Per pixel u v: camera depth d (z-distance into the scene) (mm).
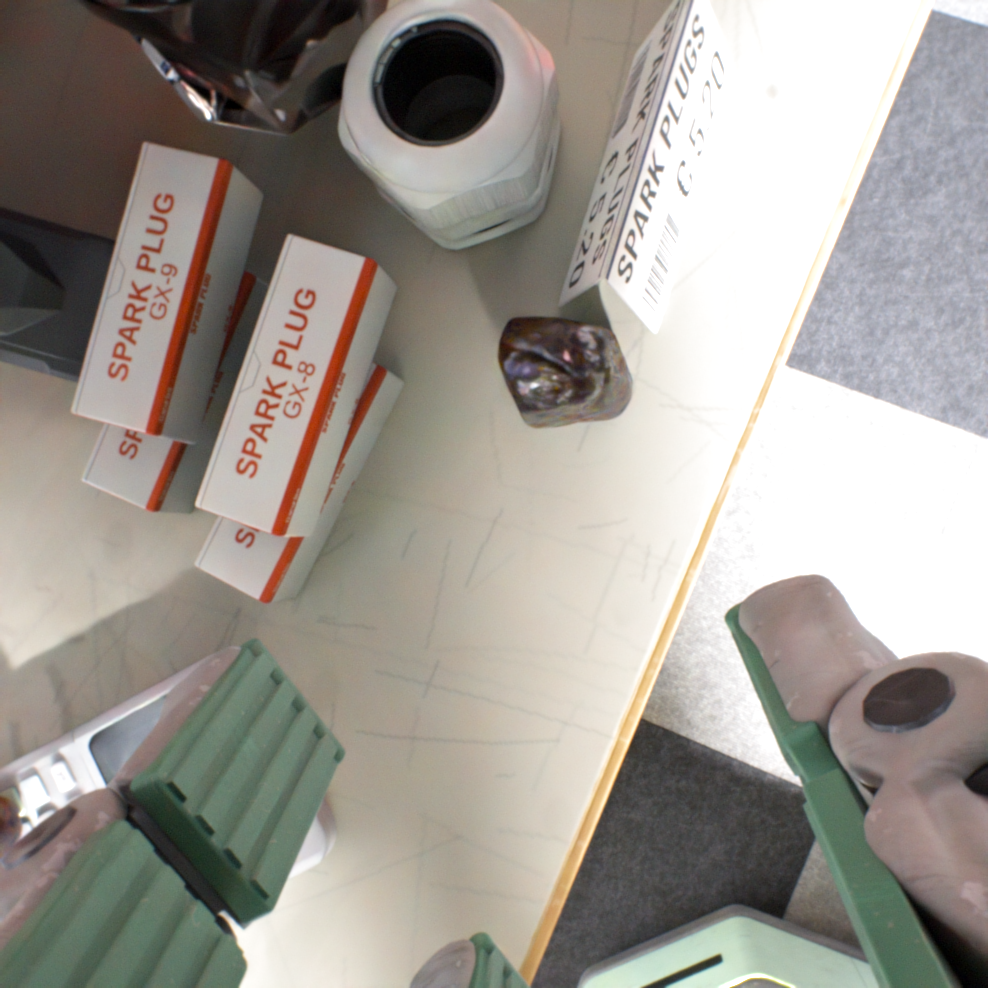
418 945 310
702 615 1201
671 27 266
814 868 1171
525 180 272
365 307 269
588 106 313
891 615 1170
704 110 290
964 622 1158
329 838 306
